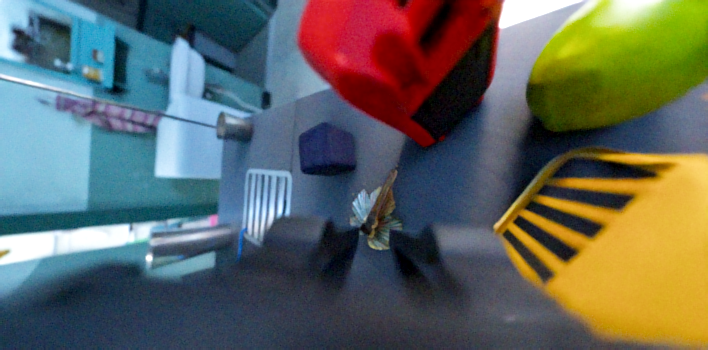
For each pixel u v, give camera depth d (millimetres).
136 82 1251
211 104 844
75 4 1077
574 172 108
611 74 70
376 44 53
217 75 1619
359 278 202
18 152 951
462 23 62
